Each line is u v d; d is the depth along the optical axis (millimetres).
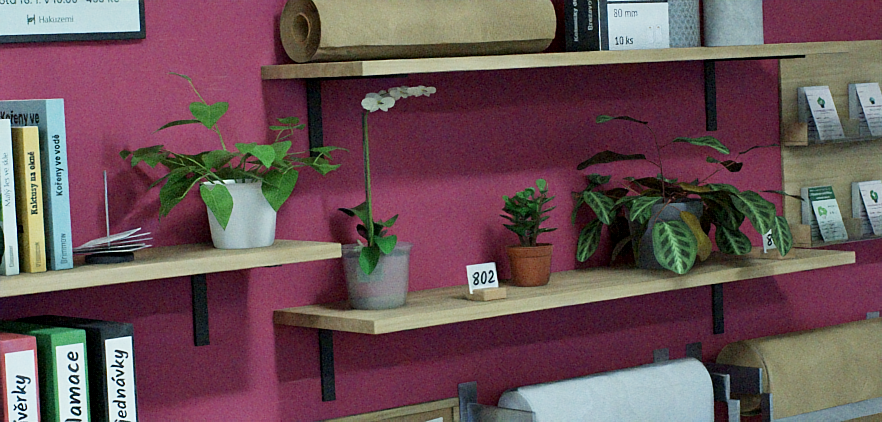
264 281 3388
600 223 3800
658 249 3614
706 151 4053
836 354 4058
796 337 4044
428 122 3601
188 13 3281
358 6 3352
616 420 3697
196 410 3310
